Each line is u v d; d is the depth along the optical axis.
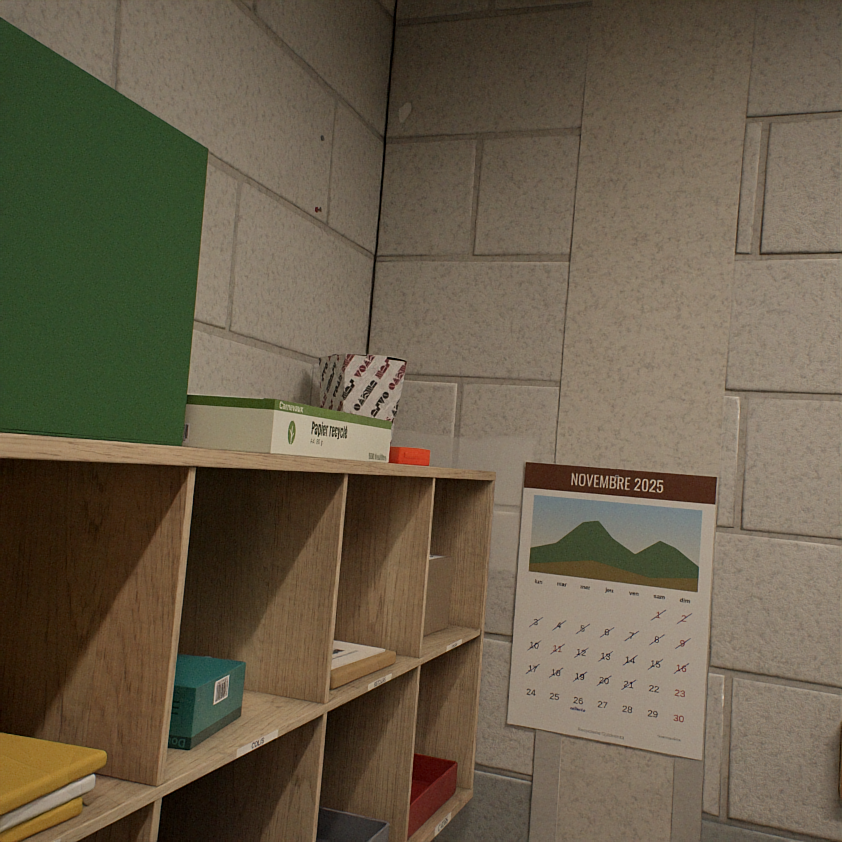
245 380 1.276
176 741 0.775
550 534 1.515
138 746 0.695
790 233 1.431
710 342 1.457
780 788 1.380
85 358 0.757
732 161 1.467
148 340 0.831
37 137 0.699
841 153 1.416
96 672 0.712
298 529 0.970
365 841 1.180
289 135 1.353
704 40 1.496
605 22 1.553
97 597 0.718
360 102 1.572
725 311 1.453
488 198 1.600
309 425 0.953
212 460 0.720
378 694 1.218
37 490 0.744
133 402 0.816
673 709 1.433
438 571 1.394
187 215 0.875
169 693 0.694
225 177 1.206
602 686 1.470
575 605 1.493
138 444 0.635
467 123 1.623
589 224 1.535
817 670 1.375
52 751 0.640
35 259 0.702
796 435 1.408
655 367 1.482
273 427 0.884
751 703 1.400
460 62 1.636
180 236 0.866
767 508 1.413
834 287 1.405
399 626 1.215
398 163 1.663
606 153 1.535
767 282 1.437
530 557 1.524
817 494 1.392
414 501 1.221
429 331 1.619
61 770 0.607
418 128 1.654
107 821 0.637
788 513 1.403
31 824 0.589
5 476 0.756
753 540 1.416
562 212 1.554
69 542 0.730
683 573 1.442
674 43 1.512
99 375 0.774
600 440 1.502
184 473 0.700
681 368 1.468
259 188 1.291
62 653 0.724
